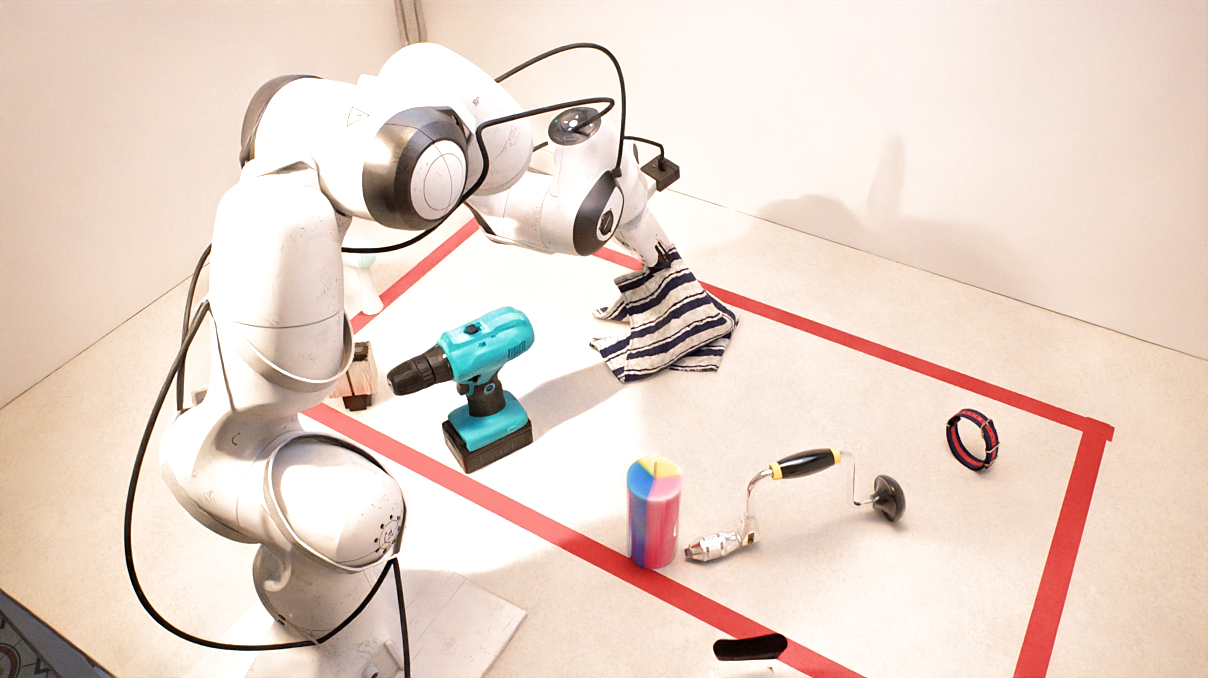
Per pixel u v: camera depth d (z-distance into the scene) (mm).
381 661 1021
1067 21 1255
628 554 1192
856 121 1516
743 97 1603
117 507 1267
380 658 1016
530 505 1259
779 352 1473
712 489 1274
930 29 1361
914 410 1376
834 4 1415
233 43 1552
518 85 1867
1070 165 1372
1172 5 1178
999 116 1385
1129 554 1184
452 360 1166
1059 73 1302
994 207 1478
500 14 1779
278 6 1607
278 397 763
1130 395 1390
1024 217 1461
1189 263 1366
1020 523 1223
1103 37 1243
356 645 985
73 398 1424
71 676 1649
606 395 1409
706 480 1285
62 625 1134
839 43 1449
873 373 1435
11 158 1291
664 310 1416
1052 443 1324
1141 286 1427
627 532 1164
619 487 1279
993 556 1186
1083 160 1357
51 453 1342
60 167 1359
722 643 1035
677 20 1579
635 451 1326
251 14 1563
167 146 1509
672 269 1398
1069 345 1473
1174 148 1280
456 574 1167
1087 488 1263
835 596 1147
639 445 1335
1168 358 1448
